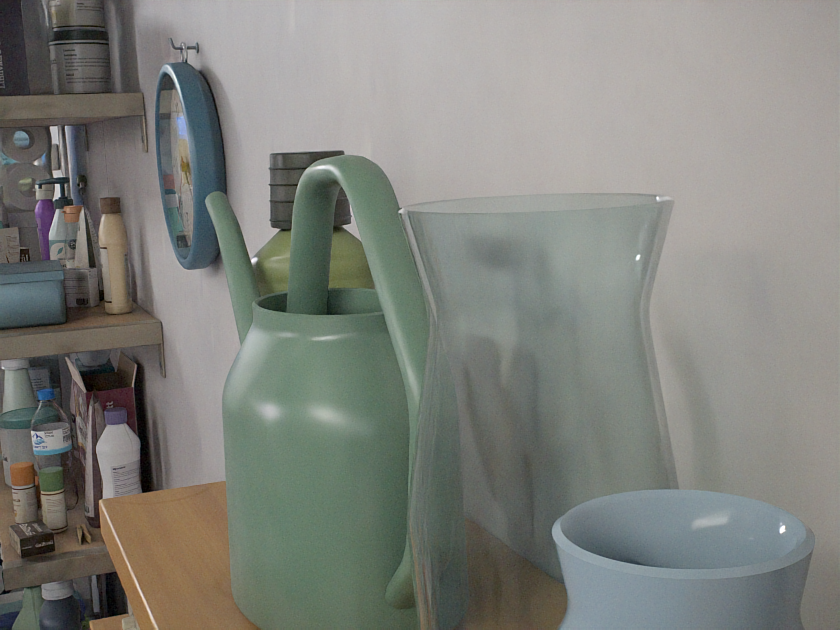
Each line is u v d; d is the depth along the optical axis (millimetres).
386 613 525
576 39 544
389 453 516
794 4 405
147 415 1996
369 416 515
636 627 261
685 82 468
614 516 304
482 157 651
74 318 1836
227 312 1316
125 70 1844
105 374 2096
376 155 811
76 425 2284
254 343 564
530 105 592
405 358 480
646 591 256
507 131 619
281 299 617
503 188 630
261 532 547
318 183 560
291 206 727
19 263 1887
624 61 508
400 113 761
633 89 503
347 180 516
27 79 1678
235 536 574
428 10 702
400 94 757
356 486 517
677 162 478
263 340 556
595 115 534
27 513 1902
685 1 463
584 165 548
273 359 544
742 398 453
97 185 2339
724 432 466
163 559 666
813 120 402
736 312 451
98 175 2308
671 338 494
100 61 1809
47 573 1742
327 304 626
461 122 673
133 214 1919
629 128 509
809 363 415
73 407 2285
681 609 255
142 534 710
